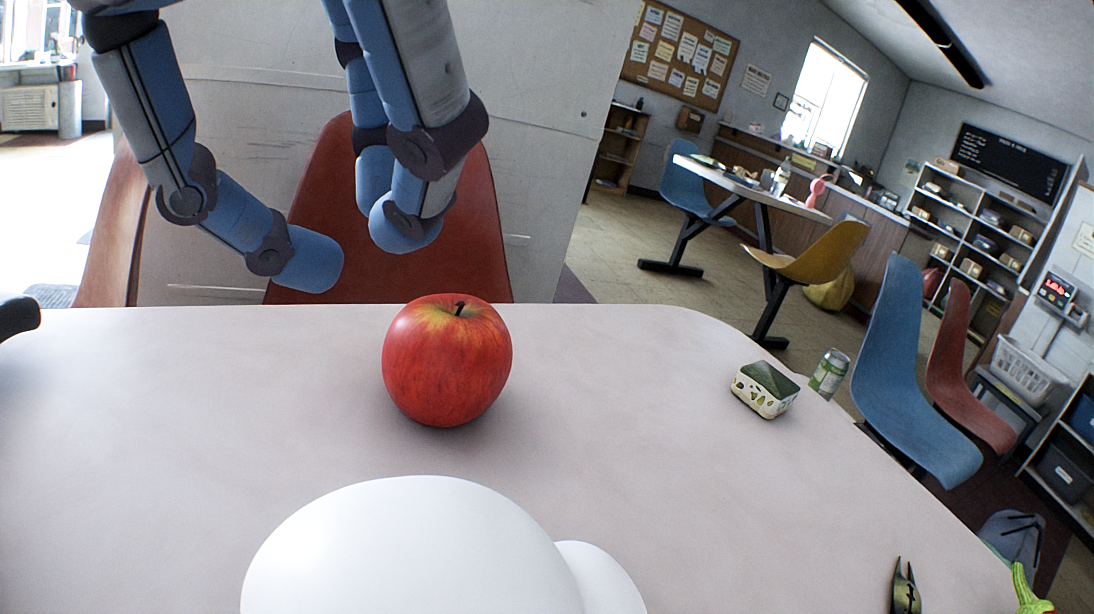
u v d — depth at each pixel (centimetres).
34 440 13.5
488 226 76.7
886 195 322.6
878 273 328.6
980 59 346.9
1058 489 164.1
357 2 7.0
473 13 68.7
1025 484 183.1
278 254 13.3
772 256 226.6
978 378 213.7
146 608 10.9
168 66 8.0
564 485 22.6
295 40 61.4
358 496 9.9
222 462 17.4
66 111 244.0
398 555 8.3
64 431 14.7
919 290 115.3
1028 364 184.7
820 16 459.8
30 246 131.3
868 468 30.3
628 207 445.7
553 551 10.6
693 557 20.3
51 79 243.7
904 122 575.2
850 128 568.8
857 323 341.8
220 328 24.9
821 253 187.5
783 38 463.9
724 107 491.6
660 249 346.3
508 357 23.3
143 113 8.0
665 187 285.1
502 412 26.2
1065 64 232.6
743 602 18.4
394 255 73.1
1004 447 110.5
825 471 28.8
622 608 12.2
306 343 26.3
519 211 91.1
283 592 7.5
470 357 21.0
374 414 23.2
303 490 17.9
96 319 21.3
